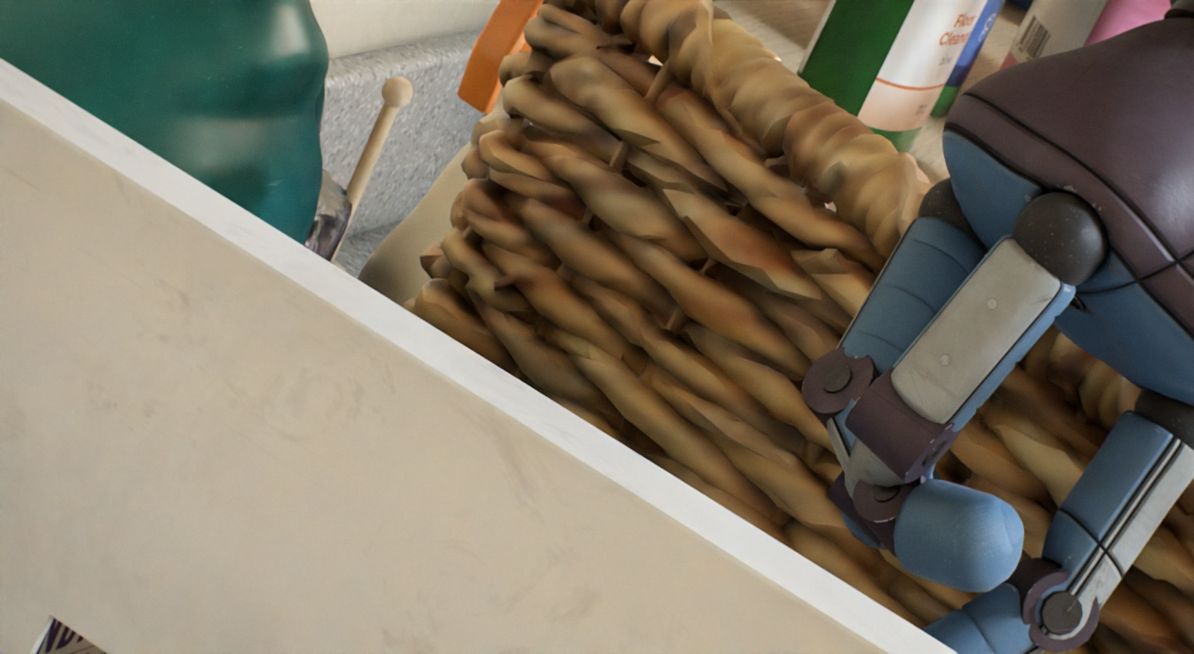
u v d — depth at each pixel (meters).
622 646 0.502
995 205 0.612
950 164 0.622
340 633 0.519
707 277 0.780
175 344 0.528
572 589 0.505
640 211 0.795
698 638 0.498
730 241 0.768
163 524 0.530
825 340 0.750
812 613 0.491
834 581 0.506
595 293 0.808
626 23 0.809
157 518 0.530
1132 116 0.594
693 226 0.779
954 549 0.594
